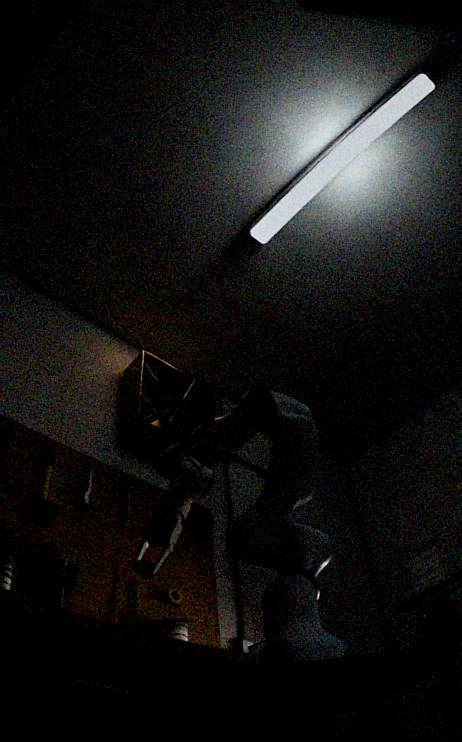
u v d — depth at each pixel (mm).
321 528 3014
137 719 900
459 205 2357
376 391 3242
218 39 1755
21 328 2300
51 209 2252
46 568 1025
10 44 635
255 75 1888
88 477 2034
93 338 2639
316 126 2070
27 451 1893
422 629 2577
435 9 103
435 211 2384
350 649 2470
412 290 2721
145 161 2142
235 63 1843
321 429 3449
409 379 3191
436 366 3130
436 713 2194
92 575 1752
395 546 3050
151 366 2649
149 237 2413
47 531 1737
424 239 2499
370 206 2363
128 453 2313
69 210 2268
